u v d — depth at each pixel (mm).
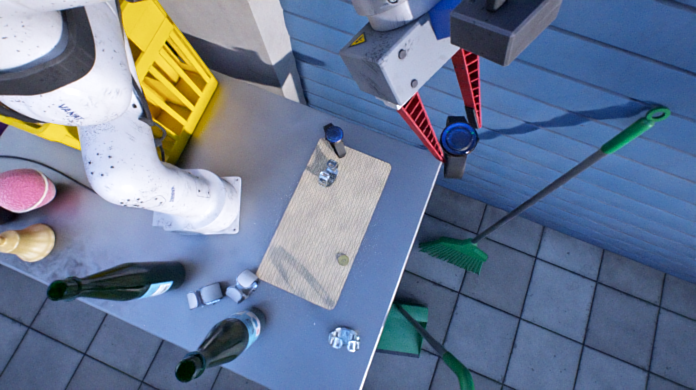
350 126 645
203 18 663
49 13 162
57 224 596
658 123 563
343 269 576
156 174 369
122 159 336
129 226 596
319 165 622
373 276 577
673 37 415
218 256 584
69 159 626
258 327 505
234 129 643
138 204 370
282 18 696
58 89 176
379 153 632
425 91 752
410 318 944
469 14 152
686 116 528
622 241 1162
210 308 563
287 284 570
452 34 169
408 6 180
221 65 855
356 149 634
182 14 681
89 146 333
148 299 566
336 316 560
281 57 767
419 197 611
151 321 557
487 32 148
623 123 597
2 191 524
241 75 865
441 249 1220
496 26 143
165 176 386
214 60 842
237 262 582
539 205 1137
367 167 622
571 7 430
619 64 484
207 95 640
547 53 515
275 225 598
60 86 173
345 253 583
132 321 557
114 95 200
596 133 652
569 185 908
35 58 161
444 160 316
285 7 666
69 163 625
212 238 591
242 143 636
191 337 552
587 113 611
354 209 602
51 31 163
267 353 546
